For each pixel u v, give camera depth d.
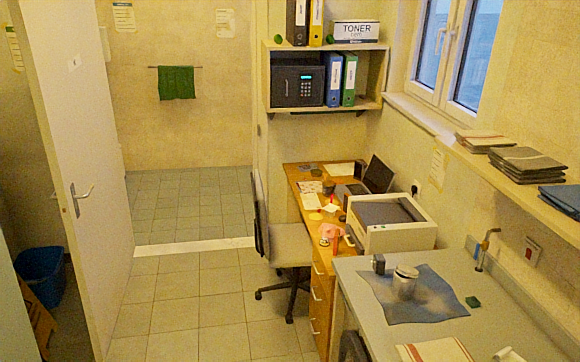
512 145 1.628
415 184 2.560
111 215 2.817
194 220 3.963
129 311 2.929
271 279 3.248
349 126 3.298
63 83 2.091
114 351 2.633
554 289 1.584
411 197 2.405
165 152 4.841
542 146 1.596
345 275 1.870
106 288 2.645
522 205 1.316
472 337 1.585
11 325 1.965
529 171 1.387
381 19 2.943
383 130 3.003
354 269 1.909
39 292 2.837
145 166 4.872
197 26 4.330
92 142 2.492
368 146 3.303
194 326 2.821
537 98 1.607
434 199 2.374
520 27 1.673
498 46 1.800
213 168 4.976
